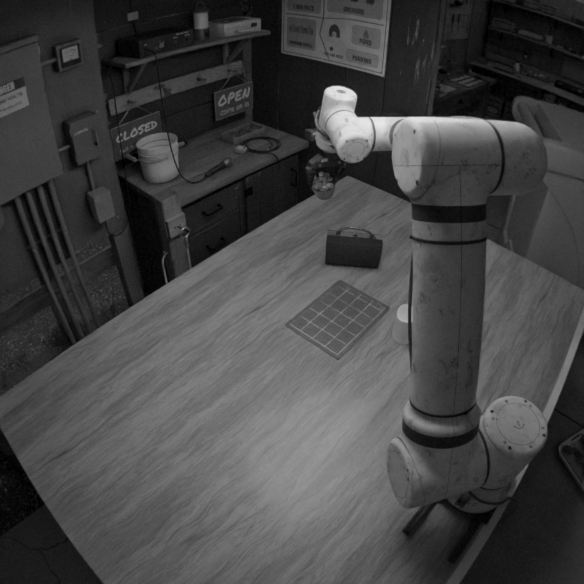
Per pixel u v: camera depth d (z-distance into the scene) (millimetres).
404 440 818
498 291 1601
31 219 1806
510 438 800
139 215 2281
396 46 1931
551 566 1487
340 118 1193
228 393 1246
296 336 1418
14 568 1391
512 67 4962
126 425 1142
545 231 2021
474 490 908
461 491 800
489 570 1523
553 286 1632
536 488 1812
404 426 817
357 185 2155
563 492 1774
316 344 1392
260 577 852
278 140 2451
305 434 1154
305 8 2125
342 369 1323
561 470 1870
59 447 1062
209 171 2117
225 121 2620
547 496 1770
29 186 1620
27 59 1331
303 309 1506
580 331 1446
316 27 2154
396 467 847
